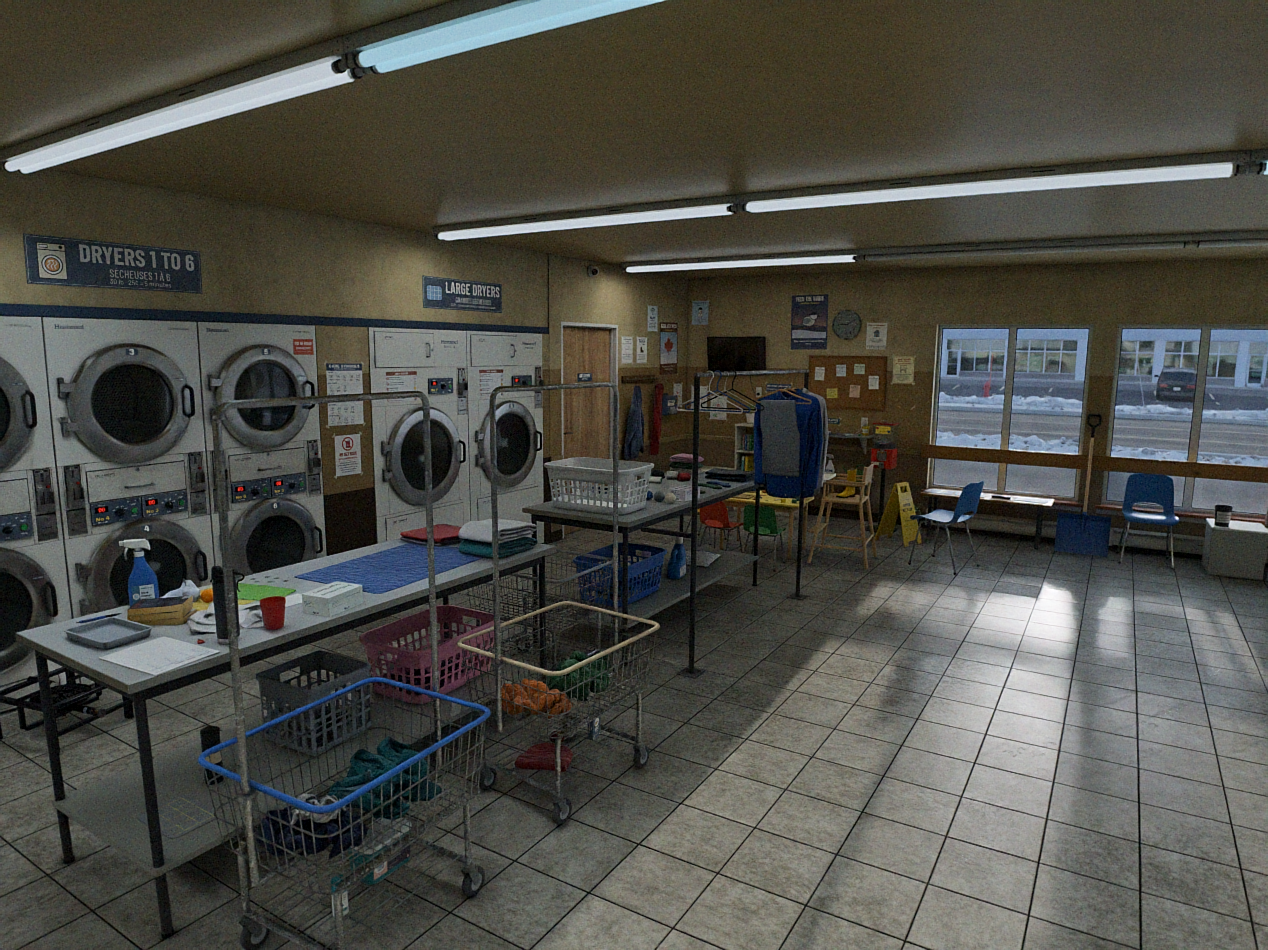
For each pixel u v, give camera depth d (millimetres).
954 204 4639
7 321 3727
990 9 2003
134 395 4915
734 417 9410
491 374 6702
